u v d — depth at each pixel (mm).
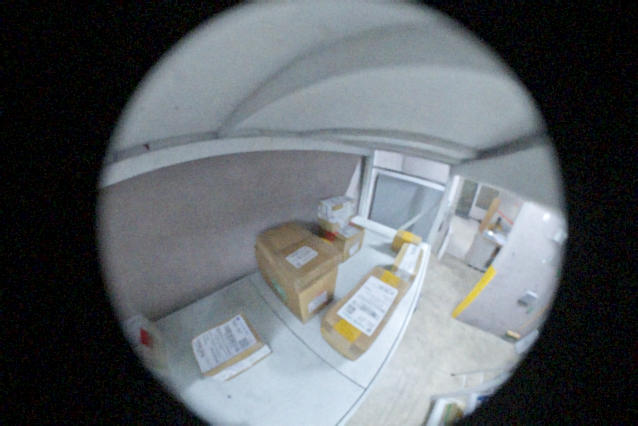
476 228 4753
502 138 66
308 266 266
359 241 577
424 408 501
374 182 1042
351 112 159
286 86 63
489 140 88
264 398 131
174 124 94
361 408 650
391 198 998
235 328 196
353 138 471
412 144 341
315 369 211
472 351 907
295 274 245
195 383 98
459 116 77
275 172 422
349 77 70
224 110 113
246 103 101
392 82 66
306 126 287
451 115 83
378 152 932
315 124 262
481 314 1154
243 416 81
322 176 596
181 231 244
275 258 276
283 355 232
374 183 1048
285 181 465
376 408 631
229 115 137
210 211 300
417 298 399
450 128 116
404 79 58
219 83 55
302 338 279
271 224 481
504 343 732
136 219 136
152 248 179
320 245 329
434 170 1316
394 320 329
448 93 53
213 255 336
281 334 280
